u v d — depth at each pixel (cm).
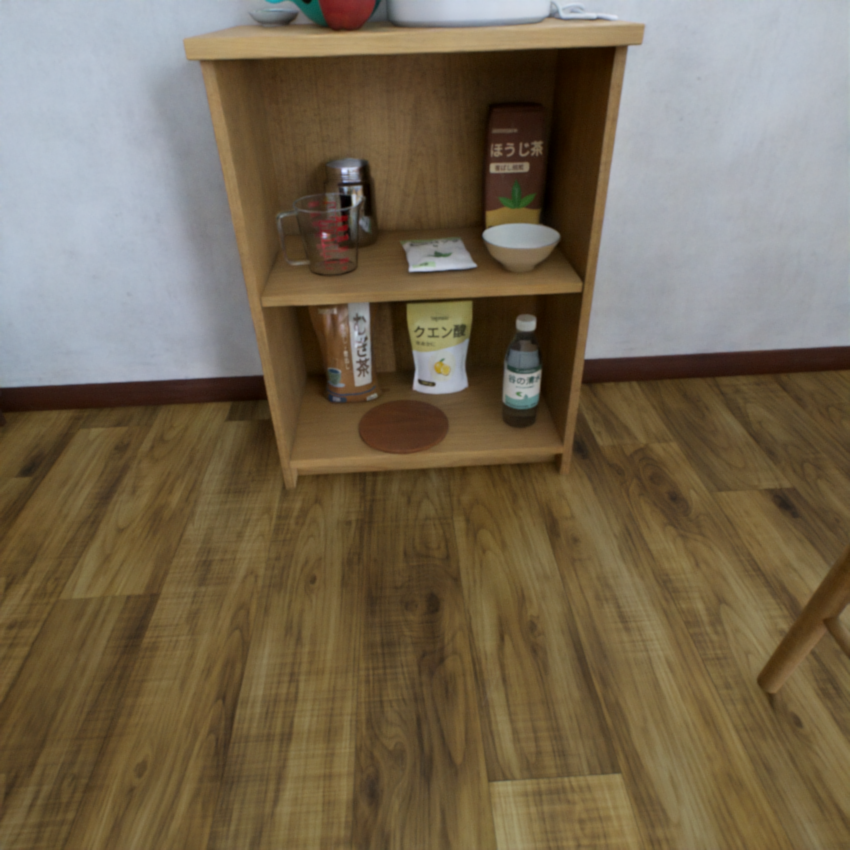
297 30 80.9
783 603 89.9
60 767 73.5
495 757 72.9
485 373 133.0
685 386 139.0
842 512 105.0
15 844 67.1
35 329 127.3
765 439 122.1
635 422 128.0
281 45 72.1
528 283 94.4
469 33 72.5
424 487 112.8
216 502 111.0
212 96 77.1
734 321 135.0
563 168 102.1
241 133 87.1
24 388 134.3
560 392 111.3
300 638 87.0
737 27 104.0
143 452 123.9
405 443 111.8
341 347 116.7
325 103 104.8
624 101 109.3
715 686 79.6
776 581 93.2
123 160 110.3
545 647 84.8
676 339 136.7
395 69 102.6
